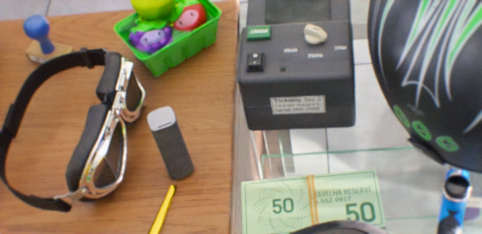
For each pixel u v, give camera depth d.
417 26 0.550
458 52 0.530
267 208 0.679
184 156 0.698
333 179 0.689
